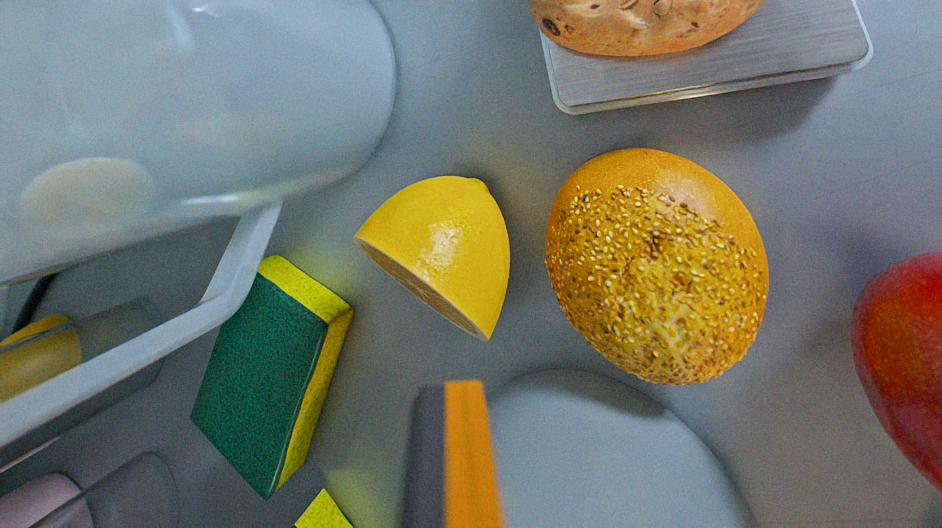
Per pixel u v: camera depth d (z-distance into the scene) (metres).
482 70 0.205
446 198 0.160
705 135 0.164
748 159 0.158
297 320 0.195
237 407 0.200
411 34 0.223
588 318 0.142
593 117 0.181
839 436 0.136
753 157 0.157
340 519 0.193
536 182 0.186
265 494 0.188
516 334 0.179
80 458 0.269
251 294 0.208
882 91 0.146
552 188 0.183
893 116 0.144
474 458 0.057
